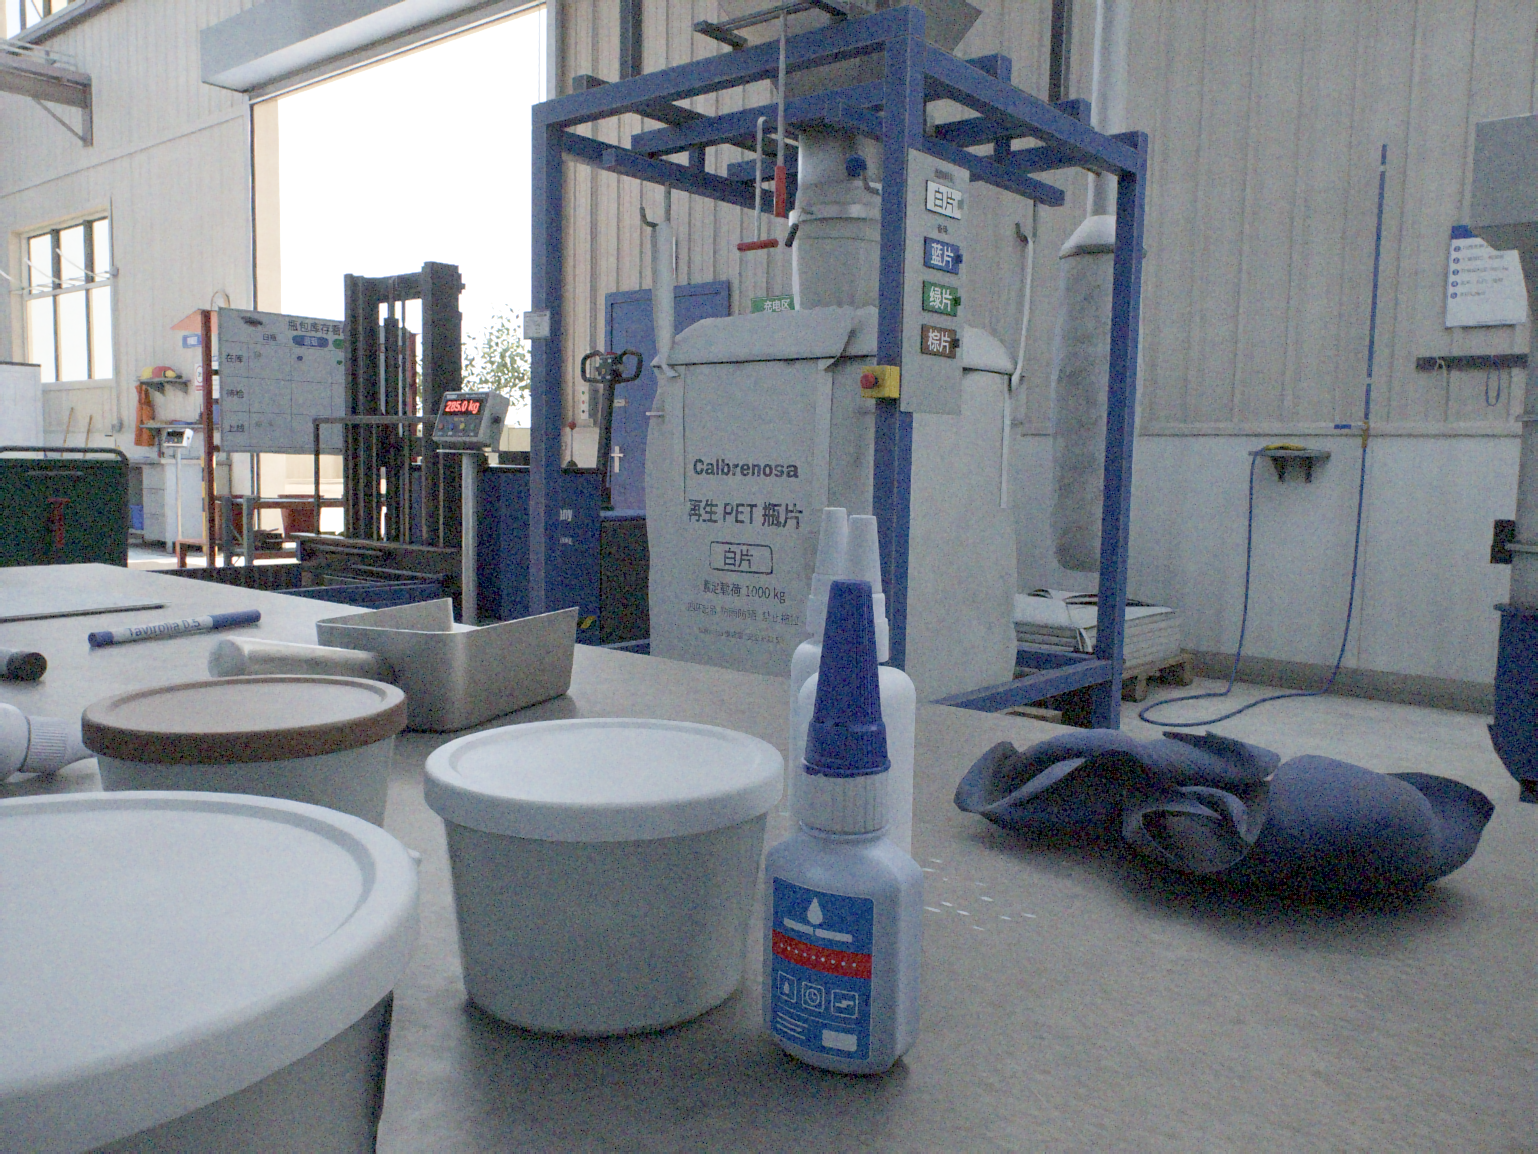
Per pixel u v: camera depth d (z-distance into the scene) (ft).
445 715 1.979
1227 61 18.515
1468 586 16.794
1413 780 1.344
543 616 2.203
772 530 11.439
